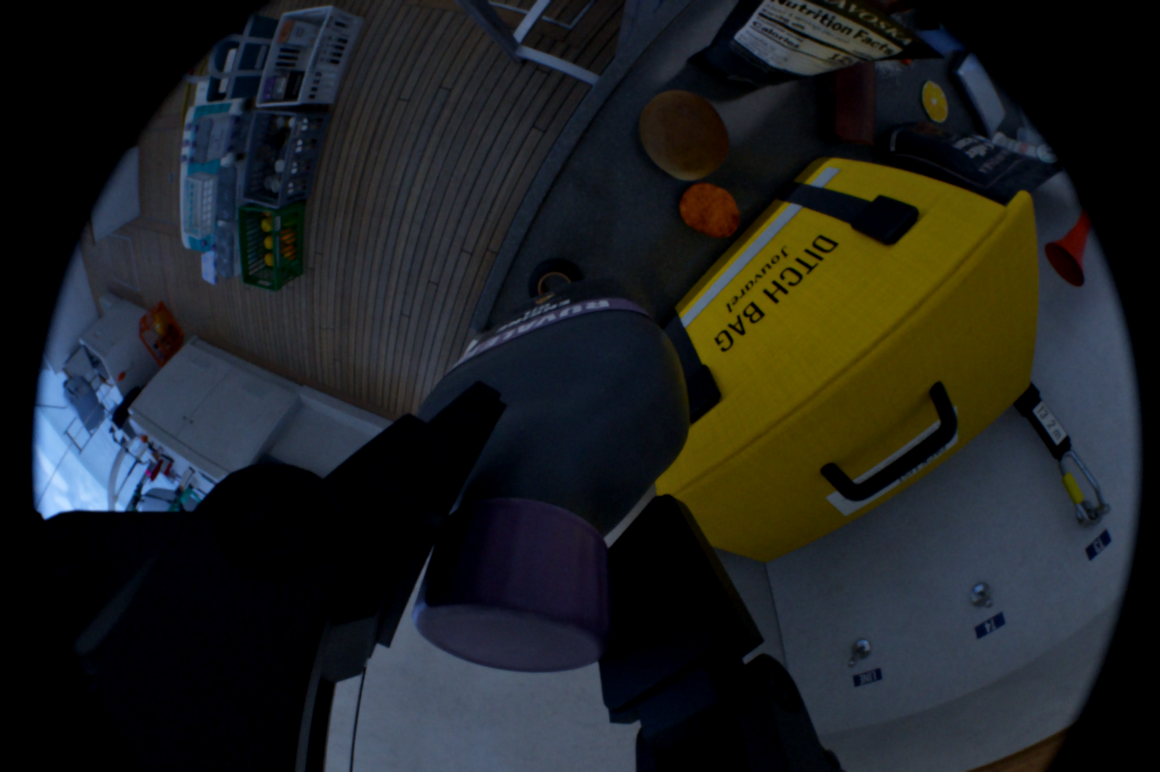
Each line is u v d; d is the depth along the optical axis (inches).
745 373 8.80
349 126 21.57
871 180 5.18
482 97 23.22
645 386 3.09
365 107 19.98
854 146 6.53
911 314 4.20
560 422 2.66
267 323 45.03
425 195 33.61
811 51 2.26
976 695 3.61
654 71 6.16
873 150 6.25
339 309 46.39
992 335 3.53
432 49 15.42
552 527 2.05
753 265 9.93
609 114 7.84
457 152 29.27
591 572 2.03
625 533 2.86
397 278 43.62
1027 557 4.03
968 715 2.96
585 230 11.86
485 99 23.53
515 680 7.48
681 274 13.26
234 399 45.18
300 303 43.57
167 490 49.75
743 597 14.83
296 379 58.20
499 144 29.14
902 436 6.82
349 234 35.83
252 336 46.46
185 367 36.34
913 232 3.88
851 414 6.37
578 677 8.43
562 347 3.25
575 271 12.73
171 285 26.35
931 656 6.84
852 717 8.70
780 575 16.37
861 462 7.83
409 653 6.45
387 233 37.22
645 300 14.43
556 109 25.64
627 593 2.36
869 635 10.19
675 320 13.71
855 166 5.77
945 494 8.95
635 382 3.03
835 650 11.42
